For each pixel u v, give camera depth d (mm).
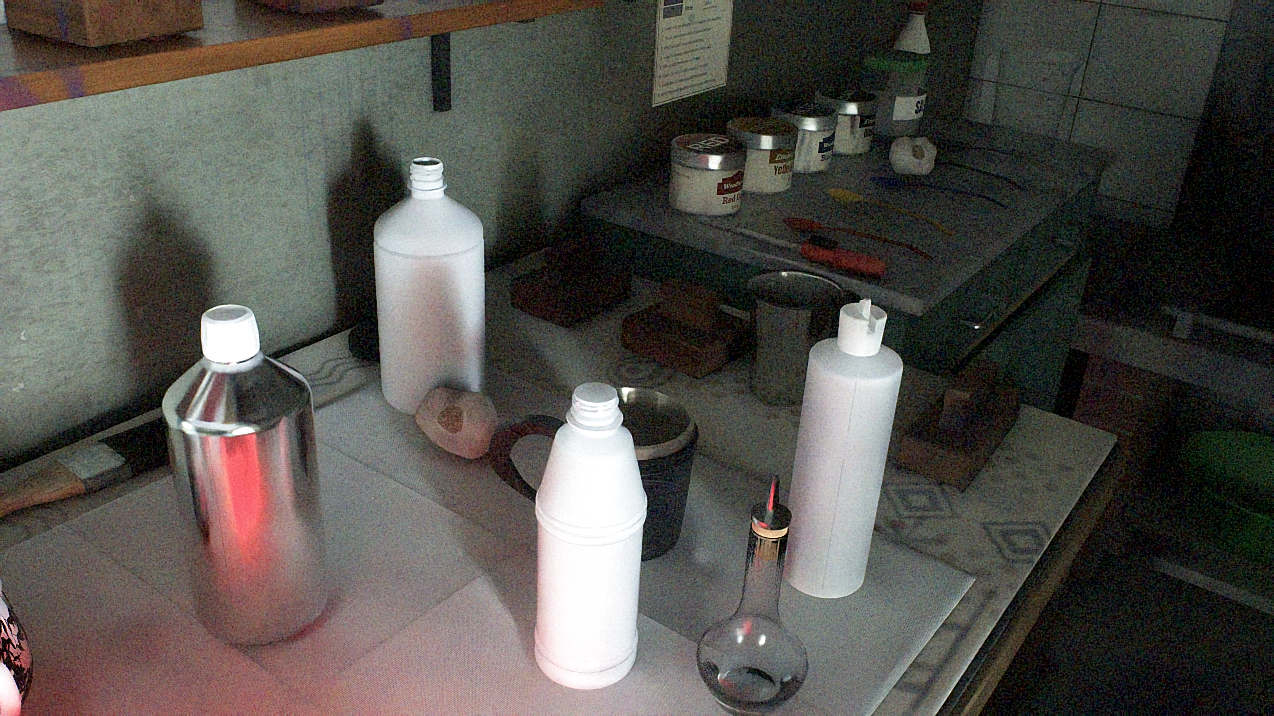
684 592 781
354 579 775
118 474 860
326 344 1100
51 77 668
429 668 700
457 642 723
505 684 691
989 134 1818
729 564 813
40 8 720
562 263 1162
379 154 1119
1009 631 797
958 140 1773
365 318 1174
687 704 684
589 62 1352
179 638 712
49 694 663
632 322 1101
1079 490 932
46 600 738
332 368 1056
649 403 838
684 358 1069
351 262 1133
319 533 712
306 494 685
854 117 1631
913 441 926
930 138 1774
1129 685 1893
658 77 1477
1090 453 986
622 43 1395
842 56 1928
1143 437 2157
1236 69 2172
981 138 1792
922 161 1564
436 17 910
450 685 688
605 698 685
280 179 1028
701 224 1354
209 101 941
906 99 1734
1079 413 2040
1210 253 2236
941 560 830
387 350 952
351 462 909
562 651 677
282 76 994
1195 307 1850
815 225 1354
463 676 696
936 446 916
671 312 1108
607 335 1152
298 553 693
